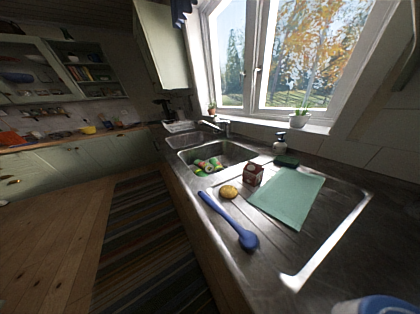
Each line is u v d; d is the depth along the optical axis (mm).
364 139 412
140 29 1008
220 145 967
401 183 383
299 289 208
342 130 448
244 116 1019
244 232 273
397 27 288
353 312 144
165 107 1712
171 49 1069
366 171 439
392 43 302
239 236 271
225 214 321
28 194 1570
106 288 737
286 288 210
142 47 1177
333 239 273
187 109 1615
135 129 1714
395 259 233
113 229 1086
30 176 1449
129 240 986
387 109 349
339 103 535
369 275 216
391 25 293
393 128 354
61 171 1576
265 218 336
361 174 454
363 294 197
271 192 412
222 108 1285
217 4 824
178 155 760
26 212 1366
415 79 298
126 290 721
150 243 952
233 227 287
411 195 358
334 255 246
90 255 913
